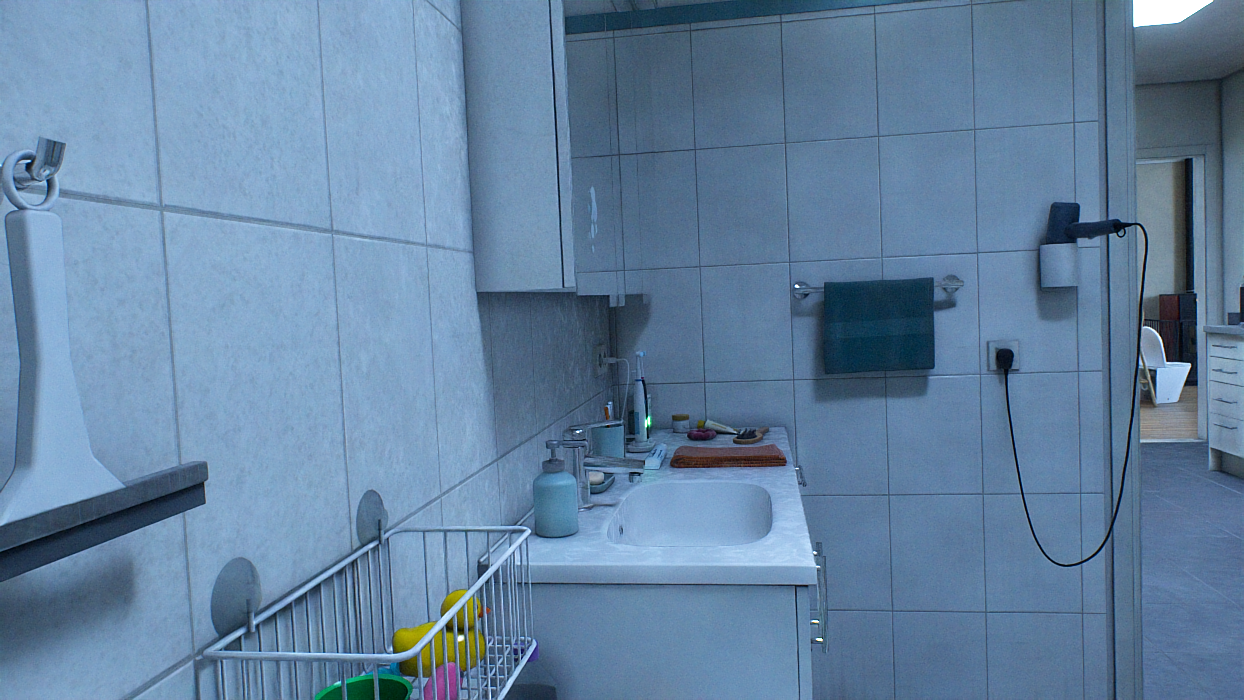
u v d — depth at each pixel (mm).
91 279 546
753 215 2384
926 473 2354
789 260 2376
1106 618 2318
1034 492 2314
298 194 799
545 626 1249
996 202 2286
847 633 2412
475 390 1276
